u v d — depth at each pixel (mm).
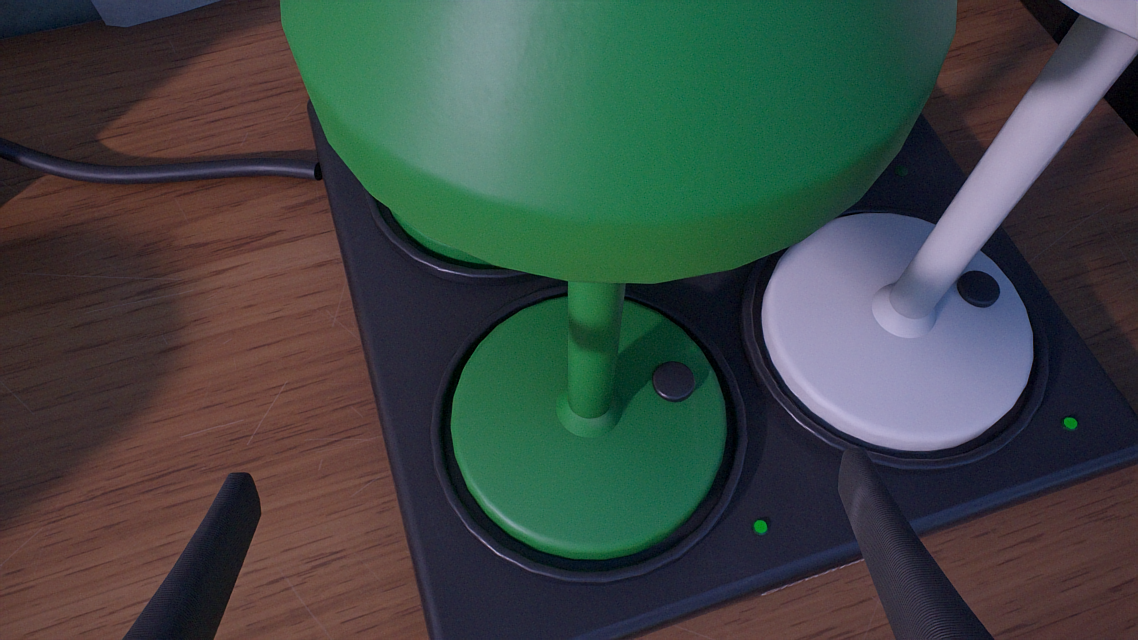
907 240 277
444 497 248
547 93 82
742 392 265
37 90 345
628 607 233
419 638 242
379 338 274
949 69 353
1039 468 254
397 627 244
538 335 260
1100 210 317
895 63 91
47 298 297
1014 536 258
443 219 96
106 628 244
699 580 237
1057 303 298
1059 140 182
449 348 272
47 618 245
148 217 314
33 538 256
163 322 293
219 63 353
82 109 340
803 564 240
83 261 305
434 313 279
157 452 270
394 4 85
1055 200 320
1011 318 264
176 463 268
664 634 243
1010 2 372
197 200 318
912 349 256
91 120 337
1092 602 248
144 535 257
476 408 248
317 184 322
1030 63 354
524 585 236
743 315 272
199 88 346
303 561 253
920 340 257
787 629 244
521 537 235
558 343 258
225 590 127
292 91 346
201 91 345
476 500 243
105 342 289
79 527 258
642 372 252
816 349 258
